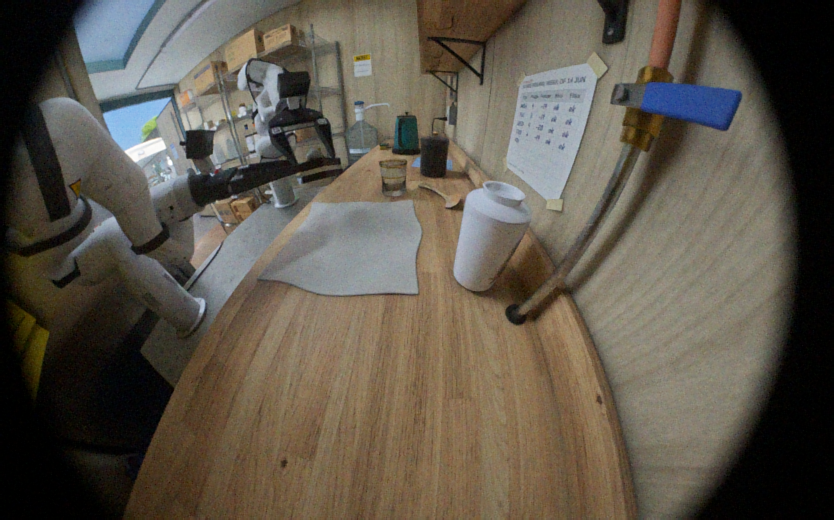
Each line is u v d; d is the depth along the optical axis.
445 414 0.137
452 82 0.889
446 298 0.250
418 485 0.083
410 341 0.203
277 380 0.155
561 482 0.053
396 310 0.237
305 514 0.050
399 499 0.073
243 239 0.528
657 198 0.058
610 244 0.110
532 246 0.235
